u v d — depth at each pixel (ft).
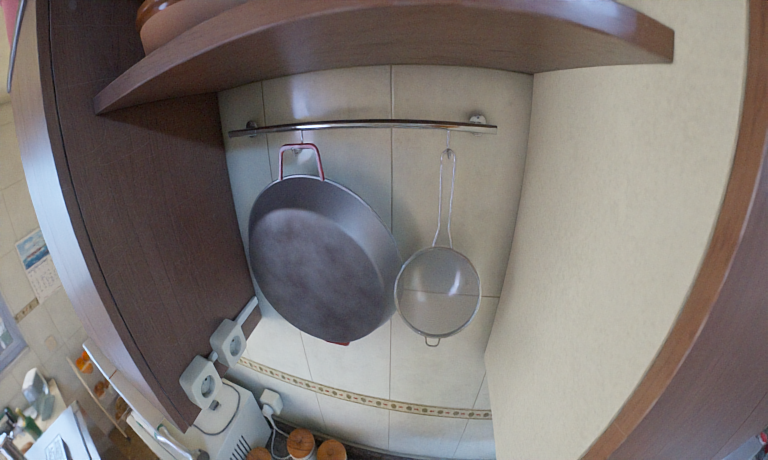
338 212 1.192
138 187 0.897
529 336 0.978
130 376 1.062
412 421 2.203
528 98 1.058
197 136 1.262
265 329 2.134
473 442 2.194
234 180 1.606
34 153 0.548
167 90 0.776
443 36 0.561
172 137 1.079
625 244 0.440
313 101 1.301
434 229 1.425
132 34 0.711
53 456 1.218
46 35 0.316
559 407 0.634
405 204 1.409
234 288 1.690
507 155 1.186
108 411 3.943
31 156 0.589
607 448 0.370
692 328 0.217
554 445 0.602
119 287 0.796
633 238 0.412
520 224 1.217
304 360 2.166
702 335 0.198
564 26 0.319
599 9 0.269
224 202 1.559
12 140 1.690
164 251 1.079
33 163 0.601
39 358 2.264
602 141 0.535
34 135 0.485
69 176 0.538
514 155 1.176
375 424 2.358
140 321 0.905
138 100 0.740
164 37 0.534
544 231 0.929
